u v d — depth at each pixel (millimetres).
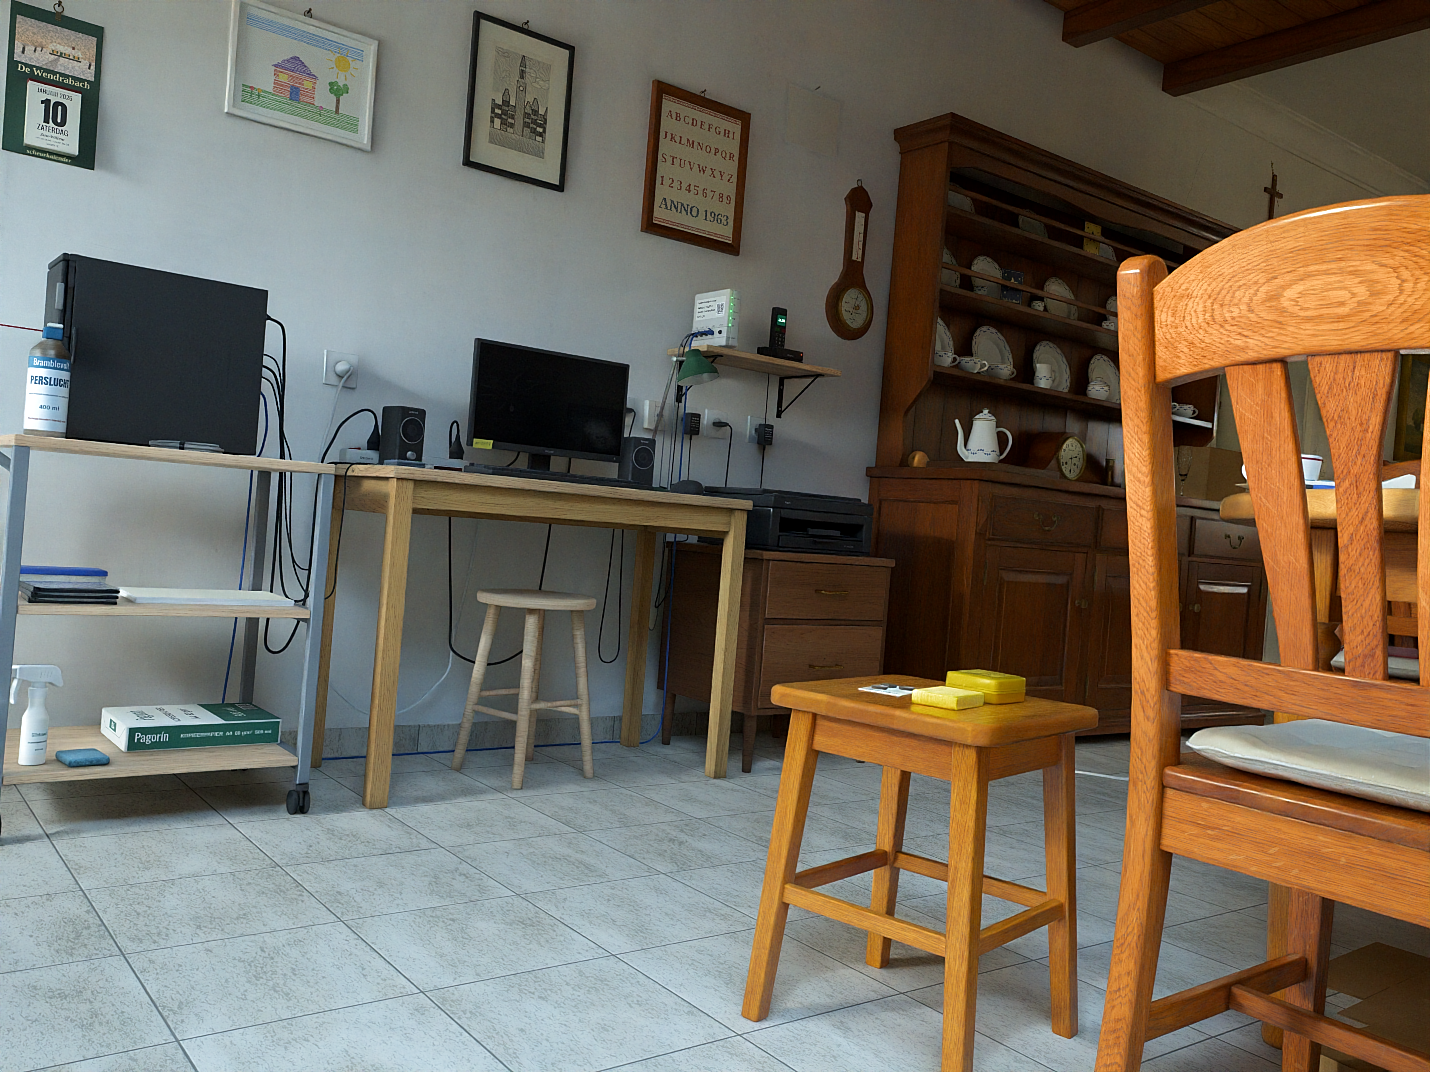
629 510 2881
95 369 2326
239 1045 1415
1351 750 1145
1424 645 1013
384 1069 1381
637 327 3477
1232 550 4572
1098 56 4737
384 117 2987
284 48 2827
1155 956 1226
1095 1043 1616
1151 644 1205
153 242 2682
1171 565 1208
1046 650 3931
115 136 2627
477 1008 1563
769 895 1593
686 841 2448
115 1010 1485
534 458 3085
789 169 3799
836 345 3963
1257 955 2041
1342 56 4845
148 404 2385
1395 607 2959
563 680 3386
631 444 3180
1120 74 4830
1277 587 1100
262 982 1596
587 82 3335
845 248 3949
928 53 4155
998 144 4007
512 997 1606
